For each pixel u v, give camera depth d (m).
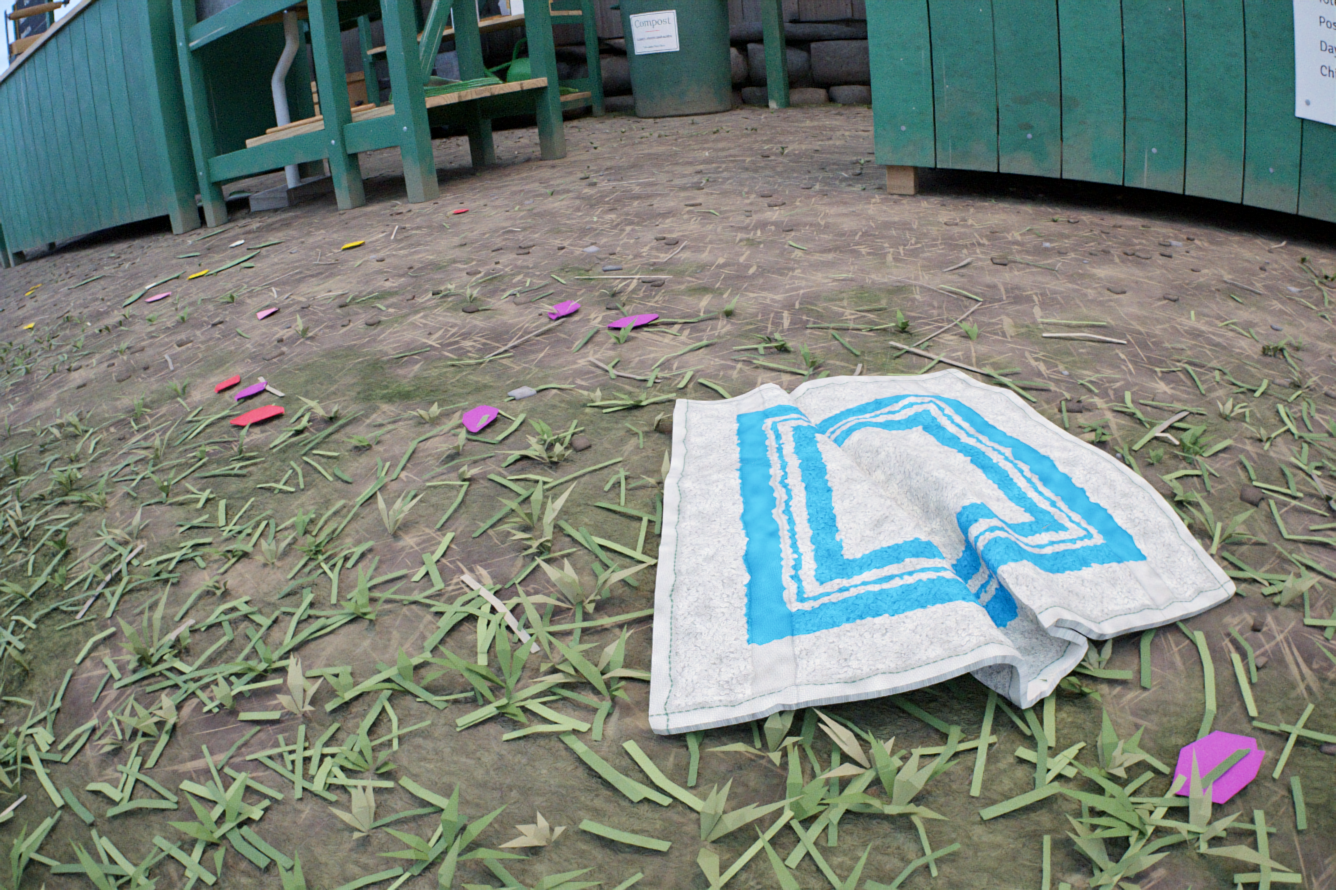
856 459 0.435
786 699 0.281
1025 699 0.269
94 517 0.494
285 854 0.247
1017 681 0.269
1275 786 0.215
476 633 0.358
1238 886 0.180
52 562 0.431
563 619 0.363
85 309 1.272
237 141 2.130
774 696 0.284
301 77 2.287
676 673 0.309
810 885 0.228
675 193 1.325
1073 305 0.682
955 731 0.272
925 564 0.324
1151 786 0.233
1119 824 0.210
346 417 0.588
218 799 0.263
